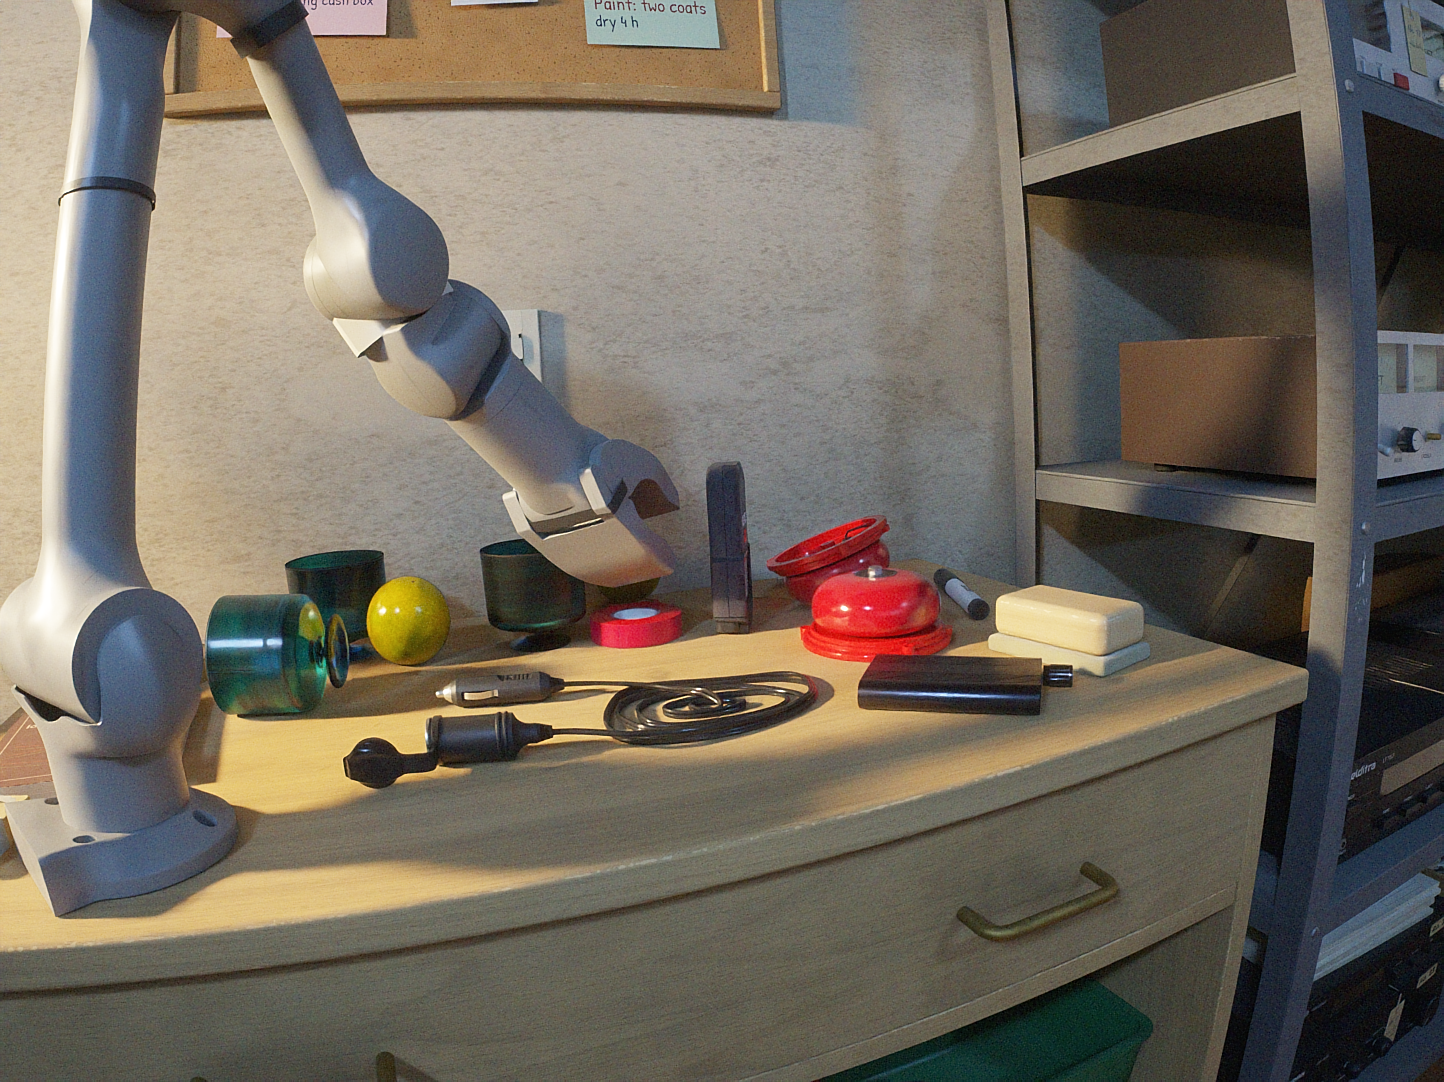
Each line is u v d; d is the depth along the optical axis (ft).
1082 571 3.762
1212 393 2.772
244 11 1.319
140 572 1.221
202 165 2.421
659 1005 1.364
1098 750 1.580
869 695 1.815
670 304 3.002
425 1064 1.234
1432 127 2.169
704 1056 1.406
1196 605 4.062
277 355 2.576
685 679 2.061
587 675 2.177
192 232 2.437
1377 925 2.913
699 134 2.970
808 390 3.213
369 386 2.688
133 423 1.239
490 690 1.954
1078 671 1.957
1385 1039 2.850
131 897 1.125
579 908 1.253
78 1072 1.037
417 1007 1.222
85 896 1.086
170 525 2.507
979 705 1.743
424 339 1.762
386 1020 1.206
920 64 3.239
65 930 1.019
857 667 2.127
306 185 1.575
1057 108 3.486
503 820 1.417
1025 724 1.693
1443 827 2.628
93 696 1.079
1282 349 2.493
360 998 1.189
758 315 3.116
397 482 2.750
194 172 2.415
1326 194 2.061
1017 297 3.354
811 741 1.698
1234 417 2.699
